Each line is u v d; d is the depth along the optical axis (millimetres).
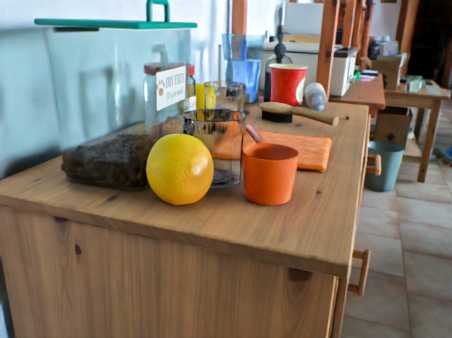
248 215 451
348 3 1930
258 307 429
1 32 514
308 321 413
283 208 471
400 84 2896
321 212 464
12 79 540
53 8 590
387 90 2616
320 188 531
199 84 821
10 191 491
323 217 452
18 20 536
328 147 694
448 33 7963
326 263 373
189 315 464
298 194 511
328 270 375
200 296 450
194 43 1068
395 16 5909
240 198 493
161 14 885
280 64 980
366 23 5204
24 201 477
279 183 464
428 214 2258
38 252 514
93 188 507
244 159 474
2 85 526
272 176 459
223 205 473
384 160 2452
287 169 460
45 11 577
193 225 425
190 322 466
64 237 491
